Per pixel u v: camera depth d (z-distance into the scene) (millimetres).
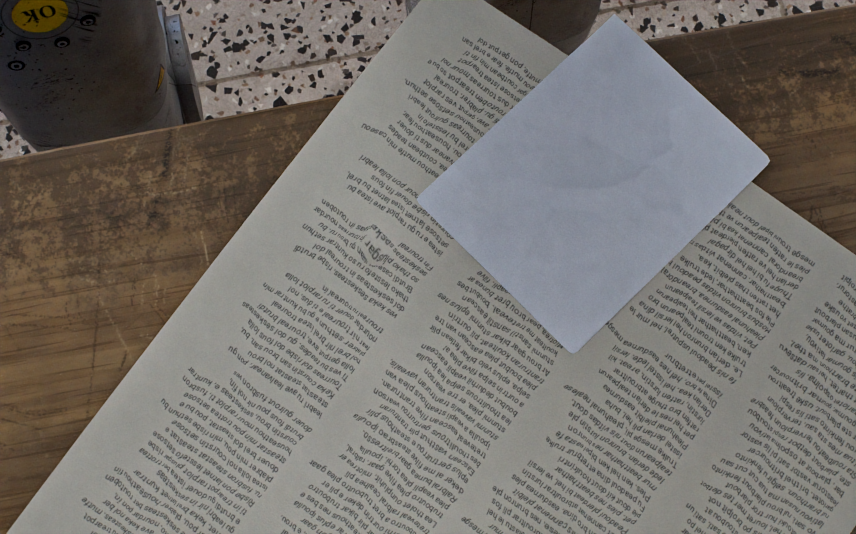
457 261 599
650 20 1547
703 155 606
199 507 582
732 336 593
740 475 583
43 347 596
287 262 599
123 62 892
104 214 605
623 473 584
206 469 585
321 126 610
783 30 617
